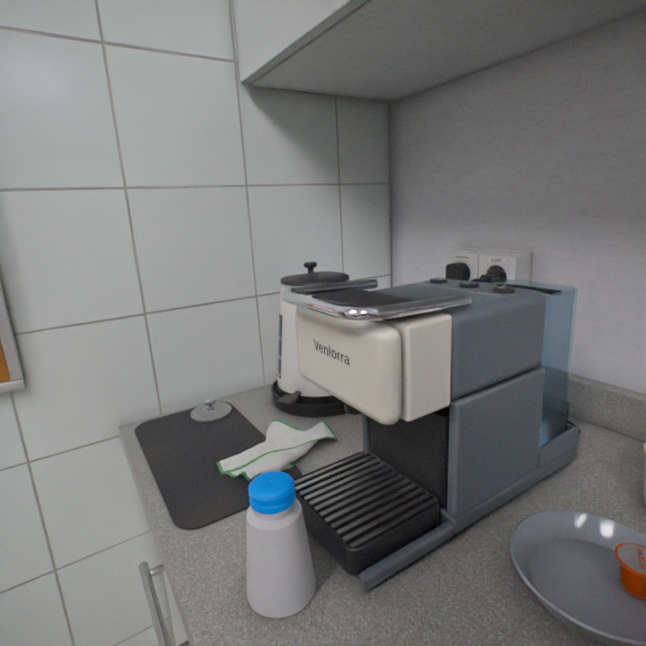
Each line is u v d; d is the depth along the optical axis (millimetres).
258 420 697
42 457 658
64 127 600
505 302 406
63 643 724
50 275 621
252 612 359
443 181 815
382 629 338
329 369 401
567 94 603
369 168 893
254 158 757
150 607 507
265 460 542
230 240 760
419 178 865
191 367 762
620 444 574
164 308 718
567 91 603
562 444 510
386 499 429
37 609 692
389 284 979
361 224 908
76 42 590
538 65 630
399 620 345
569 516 419
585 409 635
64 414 663
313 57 605
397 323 346
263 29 614
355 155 869
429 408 366
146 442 638
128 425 702
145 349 713
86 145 617
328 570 397
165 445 627
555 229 651
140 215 673
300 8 529
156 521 473
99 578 738
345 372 378
